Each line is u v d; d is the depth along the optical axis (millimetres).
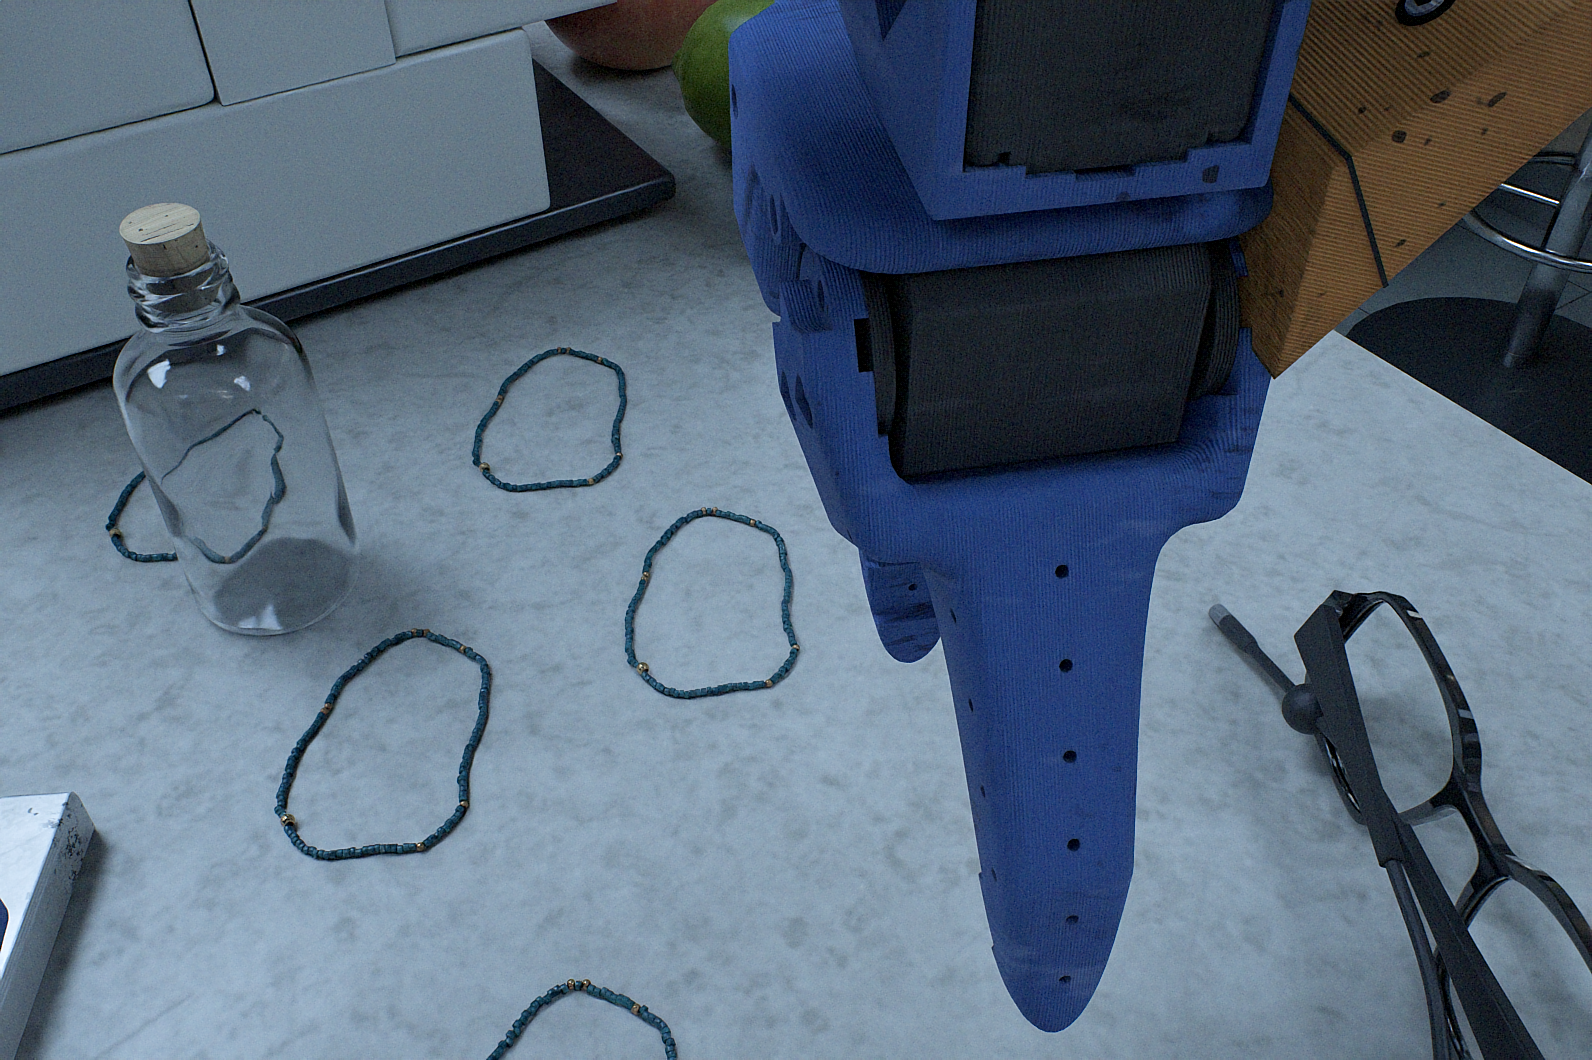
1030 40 110
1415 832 300
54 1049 266
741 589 353
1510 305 2049
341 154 408
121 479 385
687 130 532
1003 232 128
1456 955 254
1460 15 122
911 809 304
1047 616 144
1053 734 148
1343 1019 269
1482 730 320
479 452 393
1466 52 119
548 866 294
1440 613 347
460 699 327
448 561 361
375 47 396
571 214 462
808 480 384
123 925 285
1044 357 137
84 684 331
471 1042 266
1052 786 149
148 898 289
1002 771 148
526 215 453
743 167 160
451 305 447
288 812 304
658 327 437
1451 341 1938
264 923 285
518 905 287
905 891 289
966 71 111
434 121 417
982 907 287
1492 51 118
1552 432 1812
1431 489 381
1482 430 399
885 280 141
